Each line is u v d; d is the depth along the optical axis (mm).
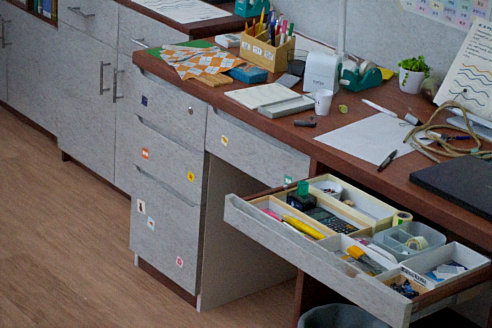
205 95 3093
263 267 3535
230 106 3016
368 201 2702
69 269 3594
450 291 2347
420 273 2460
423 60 3165
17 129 4589
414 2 3237
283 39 3274
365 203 2711
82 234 3814
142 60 3296
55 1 4240
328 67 3068
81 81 4054
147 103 3337
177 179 3303
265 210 2654
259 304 3488
